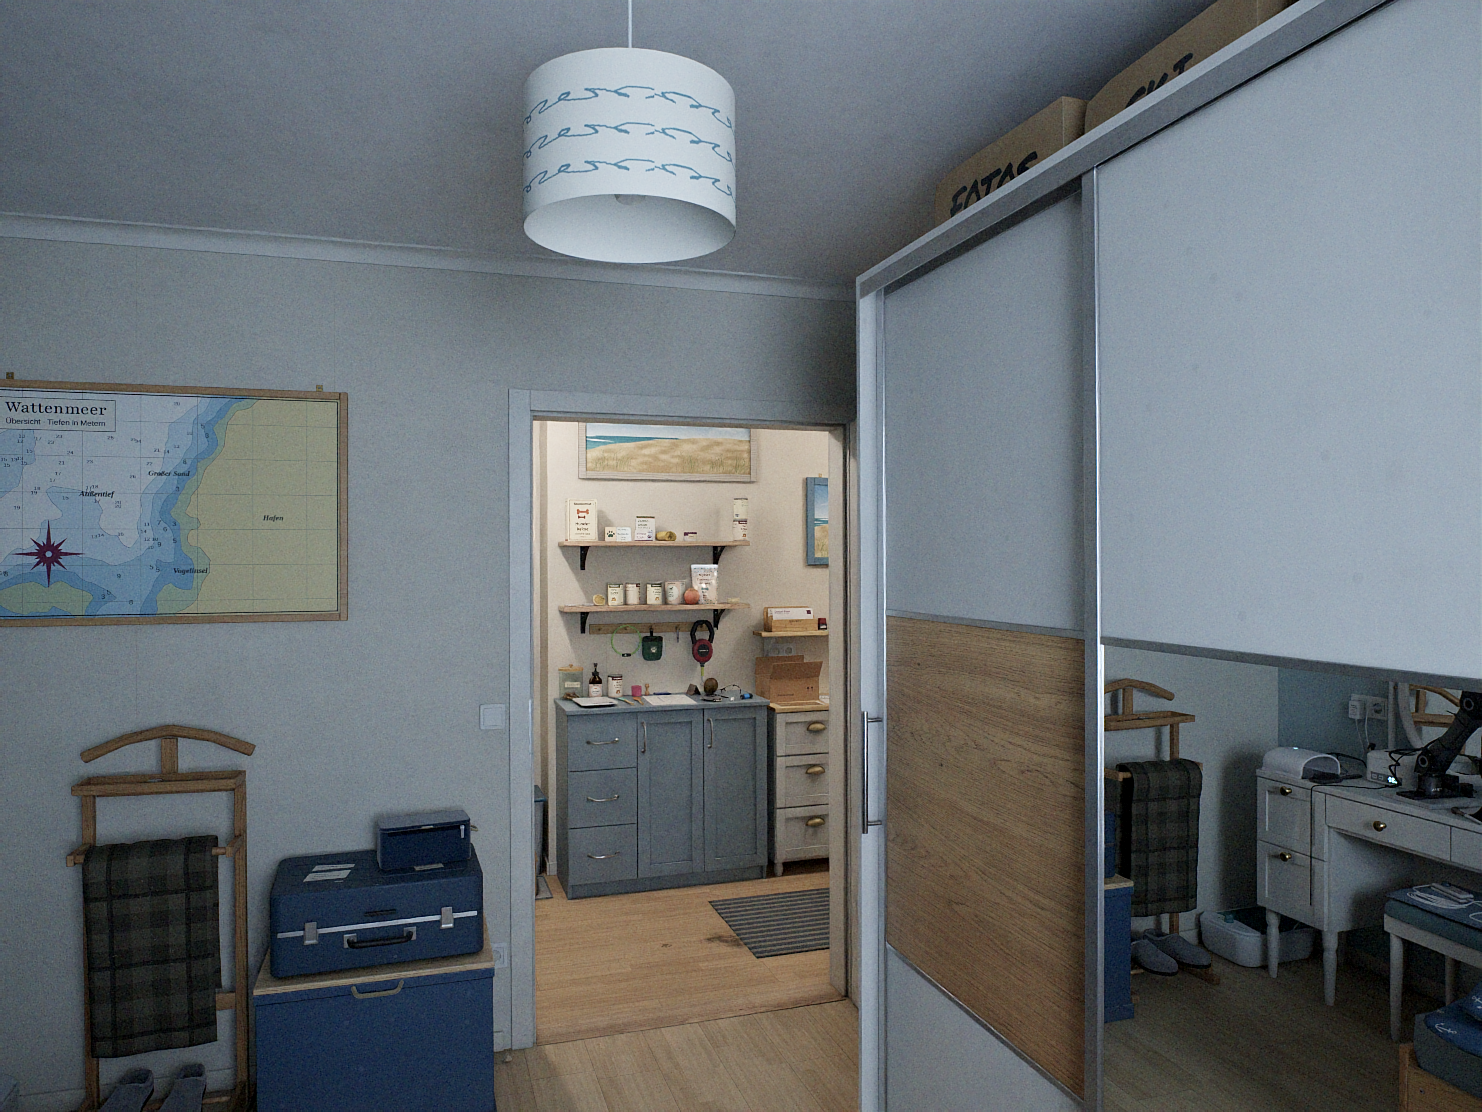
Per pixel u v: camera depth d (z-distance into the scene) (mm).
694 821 4612
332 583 2939
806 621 5067
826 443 5256
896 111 2091
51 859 2724
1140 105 1319
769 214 2728
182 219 2732
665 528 4989
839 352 3452
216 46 1802
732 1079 2913
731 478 5072
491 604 3091
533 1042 3135
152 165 2350
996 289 1730
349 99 2021
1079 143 1441
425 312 3034
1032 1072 1630
